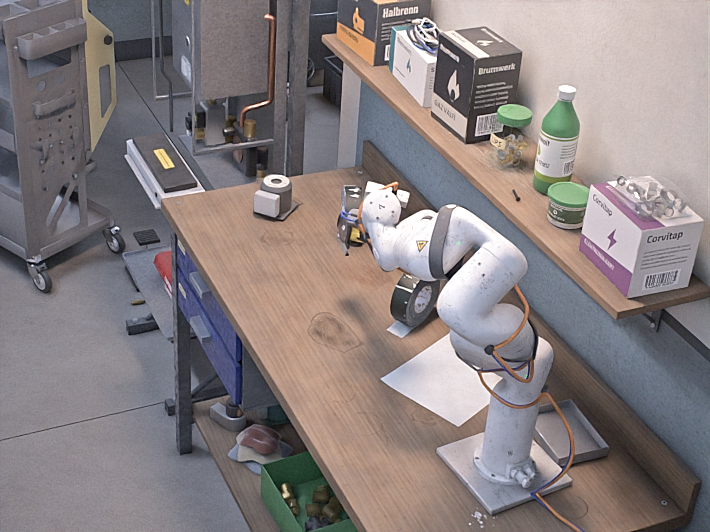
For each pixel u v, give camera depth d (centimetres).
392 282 293.8
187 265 315.8
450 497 231.6
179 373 348.3
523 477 230.2
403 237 213.3
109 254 457.6
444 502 230.4
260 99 361.3
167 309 378.0
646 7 218.0
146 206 489.5
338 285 291.2
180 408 355.5
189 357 346.7
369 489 232.1
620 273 211.4
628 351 242.8
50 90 406.9
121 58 609.0
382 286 292.0
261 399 298.3
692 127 212.4
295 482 333.3
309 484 334.8
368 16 286.1
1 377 391.8
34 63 428.2
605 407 250.6
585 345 257.0
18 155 406.1
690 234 207.9
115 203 490.0
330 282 292.1
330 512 319.4
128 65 605.9
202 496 351.3
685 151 215.3
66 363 400.0
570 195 229.1
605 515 230.0
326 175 337.8
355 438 244.4
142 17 602.3
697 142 211.9
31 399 383.4
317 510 321.8
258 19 335.8
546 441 243.4
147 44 611.1
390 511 227.4
